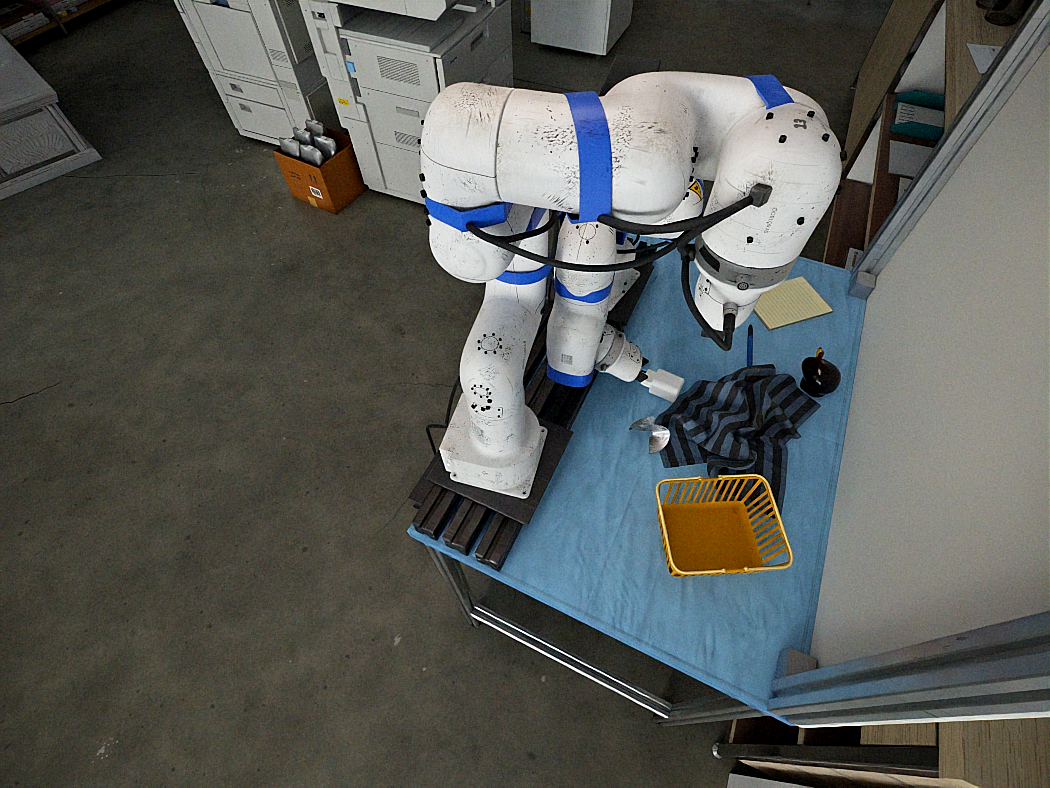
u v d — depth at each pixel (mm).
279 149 2442
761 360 1001
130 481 1771
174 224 2525
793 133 326
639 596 764
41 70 3420
